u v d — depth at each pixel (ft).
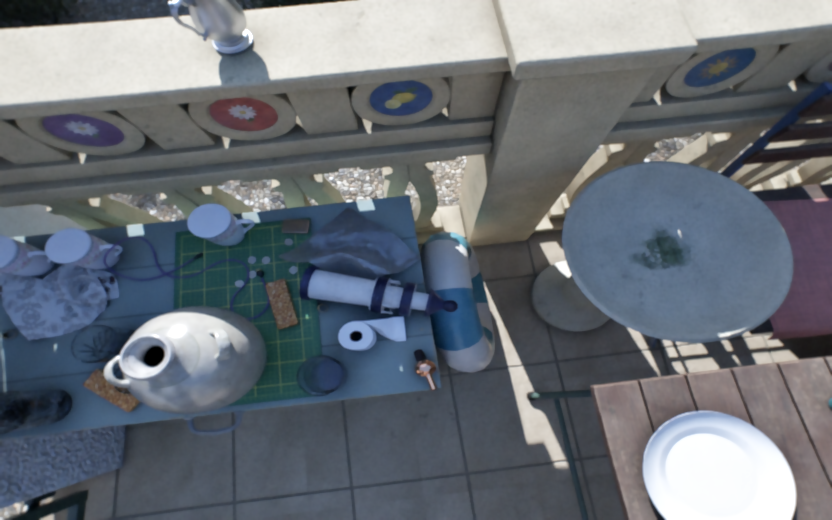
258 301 3.076
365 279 2.937
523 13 1.965
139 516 4.159
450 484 4.231
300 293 2.859
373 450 4.336
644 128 2.892
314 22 2.083
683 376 2.269
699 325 2.683
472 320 3.389
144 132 2.439
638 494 2.090
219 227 2.868
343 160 2.835
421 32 2.058
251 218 3.296
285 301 3.027
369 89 2.306
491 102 2.556
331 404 4.481
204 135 2.538
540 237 5.072
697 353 4.627
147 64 2.006
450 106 2.554
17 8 7.400
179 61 2.010
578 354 4.633
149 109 2.248
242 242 3.223
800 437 2.171
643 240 3.003
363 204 3.328
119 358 1.999
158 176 2.792
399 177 3.491
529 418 4.426
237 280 3.127
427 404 4.478
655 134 2.974
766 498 2.052
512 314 4.779
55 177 2.736
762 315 2.621
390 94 2.394
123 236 3.254
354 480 4.248
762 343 4.657
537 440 4.357
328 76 1.988
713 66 2.479
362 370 2.928
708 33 2.047
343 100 2.372
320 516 4.146
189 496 4.209
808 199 3.547
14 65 2.005
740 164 3.051
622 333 4.703
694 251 2.975
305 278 2.843
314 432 4.393
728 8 2.095
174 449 4.347
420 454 4.322
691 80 2.590
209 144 2.637
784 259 2.746
